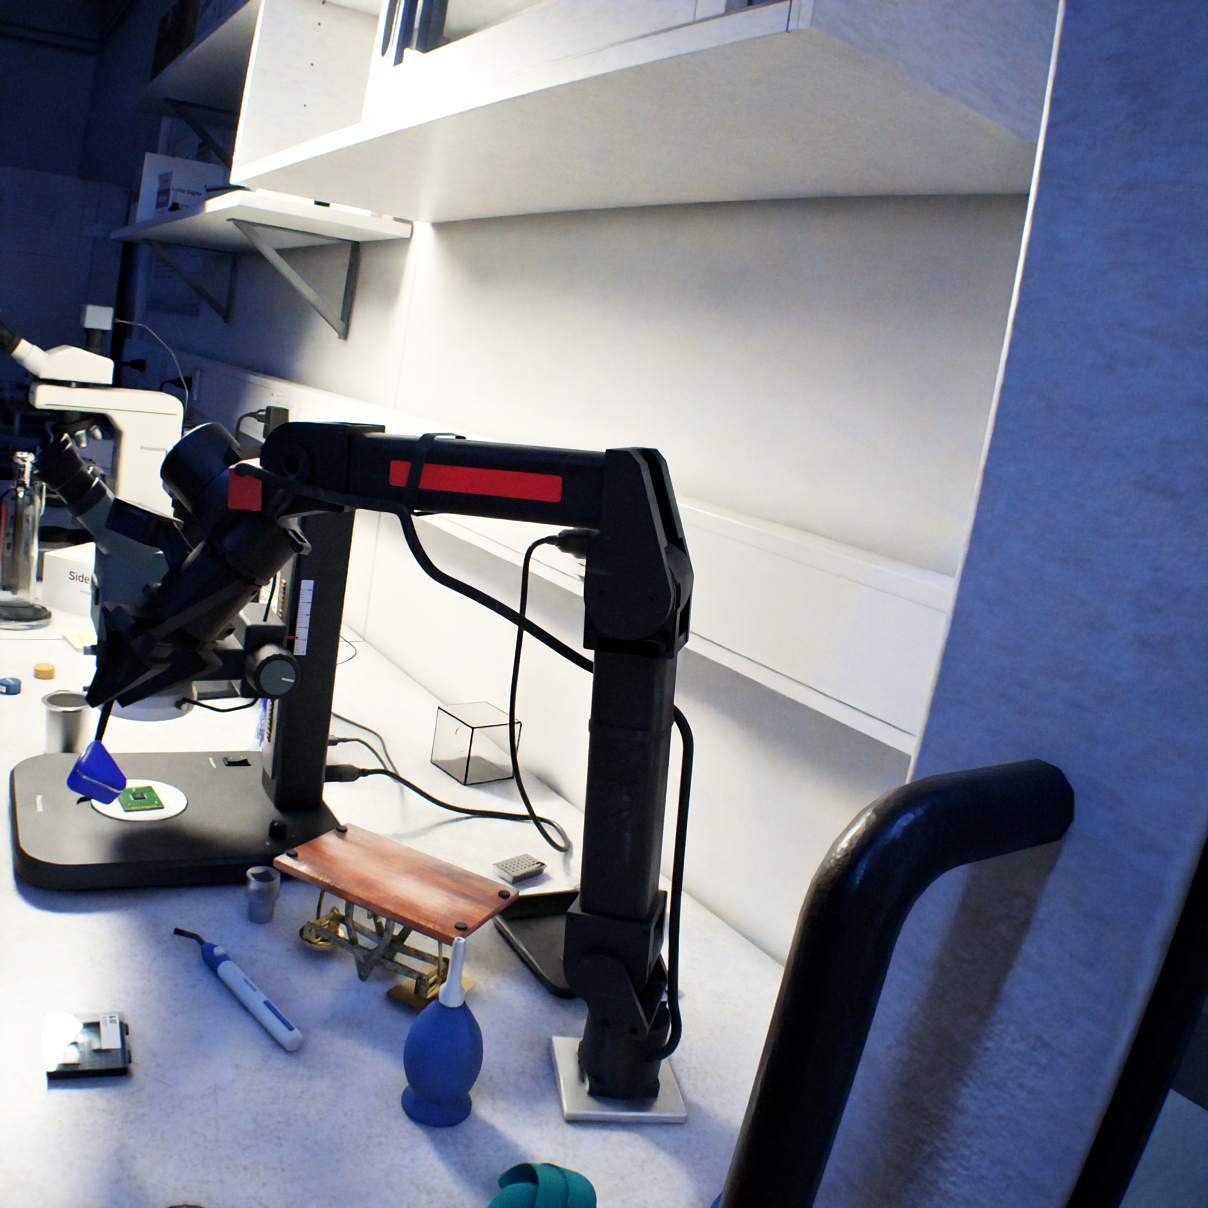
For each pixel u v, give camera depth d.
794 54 0.568
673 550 0.698
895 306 0.887
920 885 0.136
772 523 0.980
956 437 0.834
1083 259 0.156
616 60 0.665
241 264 2.610
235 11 1.675
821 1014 0.137
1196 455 0.141
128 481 1.910
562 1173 0.595
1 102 5.573
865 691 0.814
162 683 0.798
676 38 0.612
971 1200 0.166
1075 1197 0.154
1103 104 0.152
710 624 0.969
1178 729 0.143
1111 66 0.150
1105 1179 0.151
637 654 0.701
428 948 0.904
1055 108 0.159
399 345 1.747
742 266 1.051
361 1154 0.639
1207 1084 0.187
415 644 1.659
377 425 0.752
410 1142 0.660
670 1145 0.699
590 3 0.704
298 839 0.992
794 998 0.140
